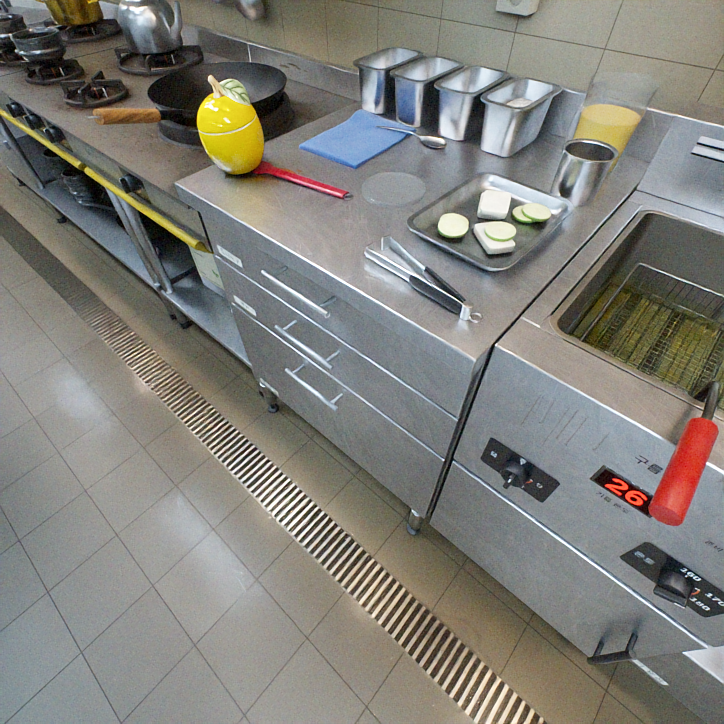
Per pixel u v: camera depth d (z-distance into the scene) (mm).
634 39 802
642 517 542
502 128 826
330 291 662
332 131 942
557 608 861
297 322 887
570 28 857
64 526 1234
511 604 1089
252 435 1419
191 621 1076
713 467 430
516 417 596
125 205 1309
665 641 666
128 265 1714
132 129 1120
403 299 597
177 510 1259
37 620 1082
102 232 1864
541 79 945
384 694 976
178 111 985
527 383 541
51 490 1305
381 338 698
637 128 824
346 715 954
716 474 432
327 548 1259
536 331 554
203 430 1435
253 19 1322
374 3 1101
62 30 1785
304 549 1183
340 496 1279
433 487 911
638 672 995
